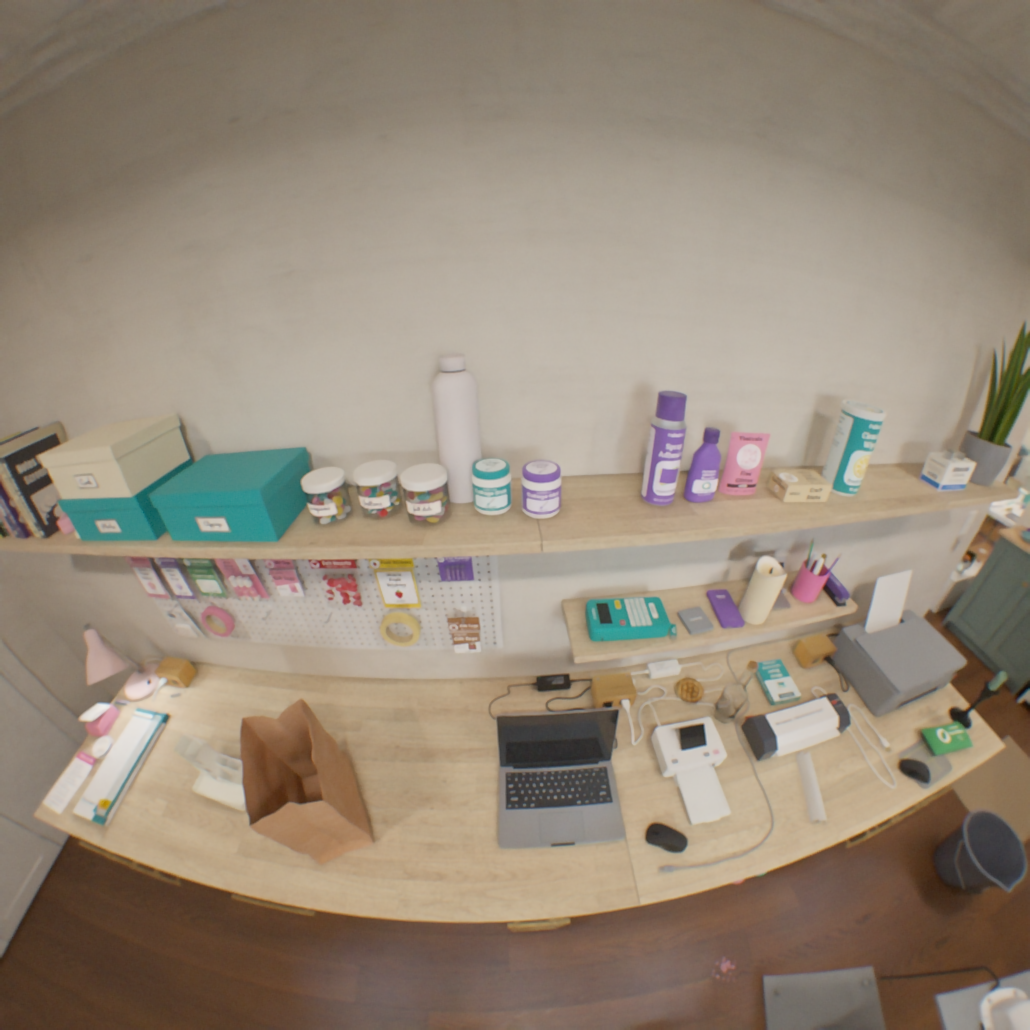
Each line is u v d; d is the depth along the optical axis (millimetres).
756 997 605
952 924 558
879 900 741
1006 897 531
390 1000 683
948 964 459
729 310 671
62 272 512
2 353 561
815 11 347
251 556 612
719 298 660
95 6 240
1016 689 1220
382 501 674
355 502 751
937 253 579
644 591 1021
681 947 802
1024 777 861
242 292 605
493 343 694
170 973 590
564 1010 670
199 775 762
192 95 407
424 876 642
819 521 642
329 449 776
